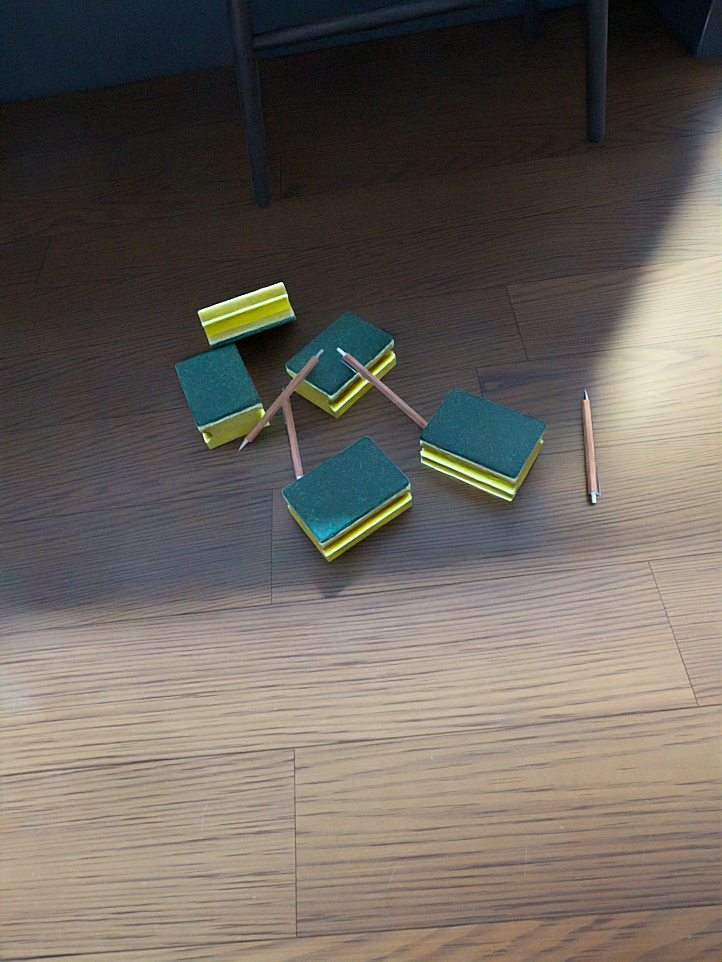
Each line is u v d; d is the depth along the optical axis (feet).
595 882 1.445
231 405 2.187
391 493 1.914
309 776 1.644
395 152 3.155
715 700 1.620
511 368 2.303
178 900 1.529
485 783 1.584
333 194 3.026
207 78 3.848
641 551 1.863
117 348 2.626
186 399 2.421
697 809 1.497
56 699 1.841
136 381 2.507
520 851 1.496
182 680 1.826
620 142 2.969
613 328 2.347
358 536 1.965
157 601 1.973
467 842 1.520
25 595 2.043
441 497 2.048
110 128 3.660
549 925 1.413
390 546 1.976
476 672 1.735
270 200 3.036
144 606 1.969
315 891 1.504
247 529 2.074
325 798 1.611
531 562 1.888
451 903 1.458
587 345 2.318
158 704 1.796
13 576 2.088
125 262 2.941
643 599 1.786
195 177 3.260
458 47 3.666
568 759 1.590
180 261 2.892
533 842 1.503
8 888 1.589
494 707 1.680
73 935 1.517
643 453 2.042
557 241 2.646
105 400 2.472
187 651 1.872
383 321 2.516
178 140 3.487
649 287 2.438
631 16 3.611
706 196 2.685
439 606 1.851
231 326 2.350
